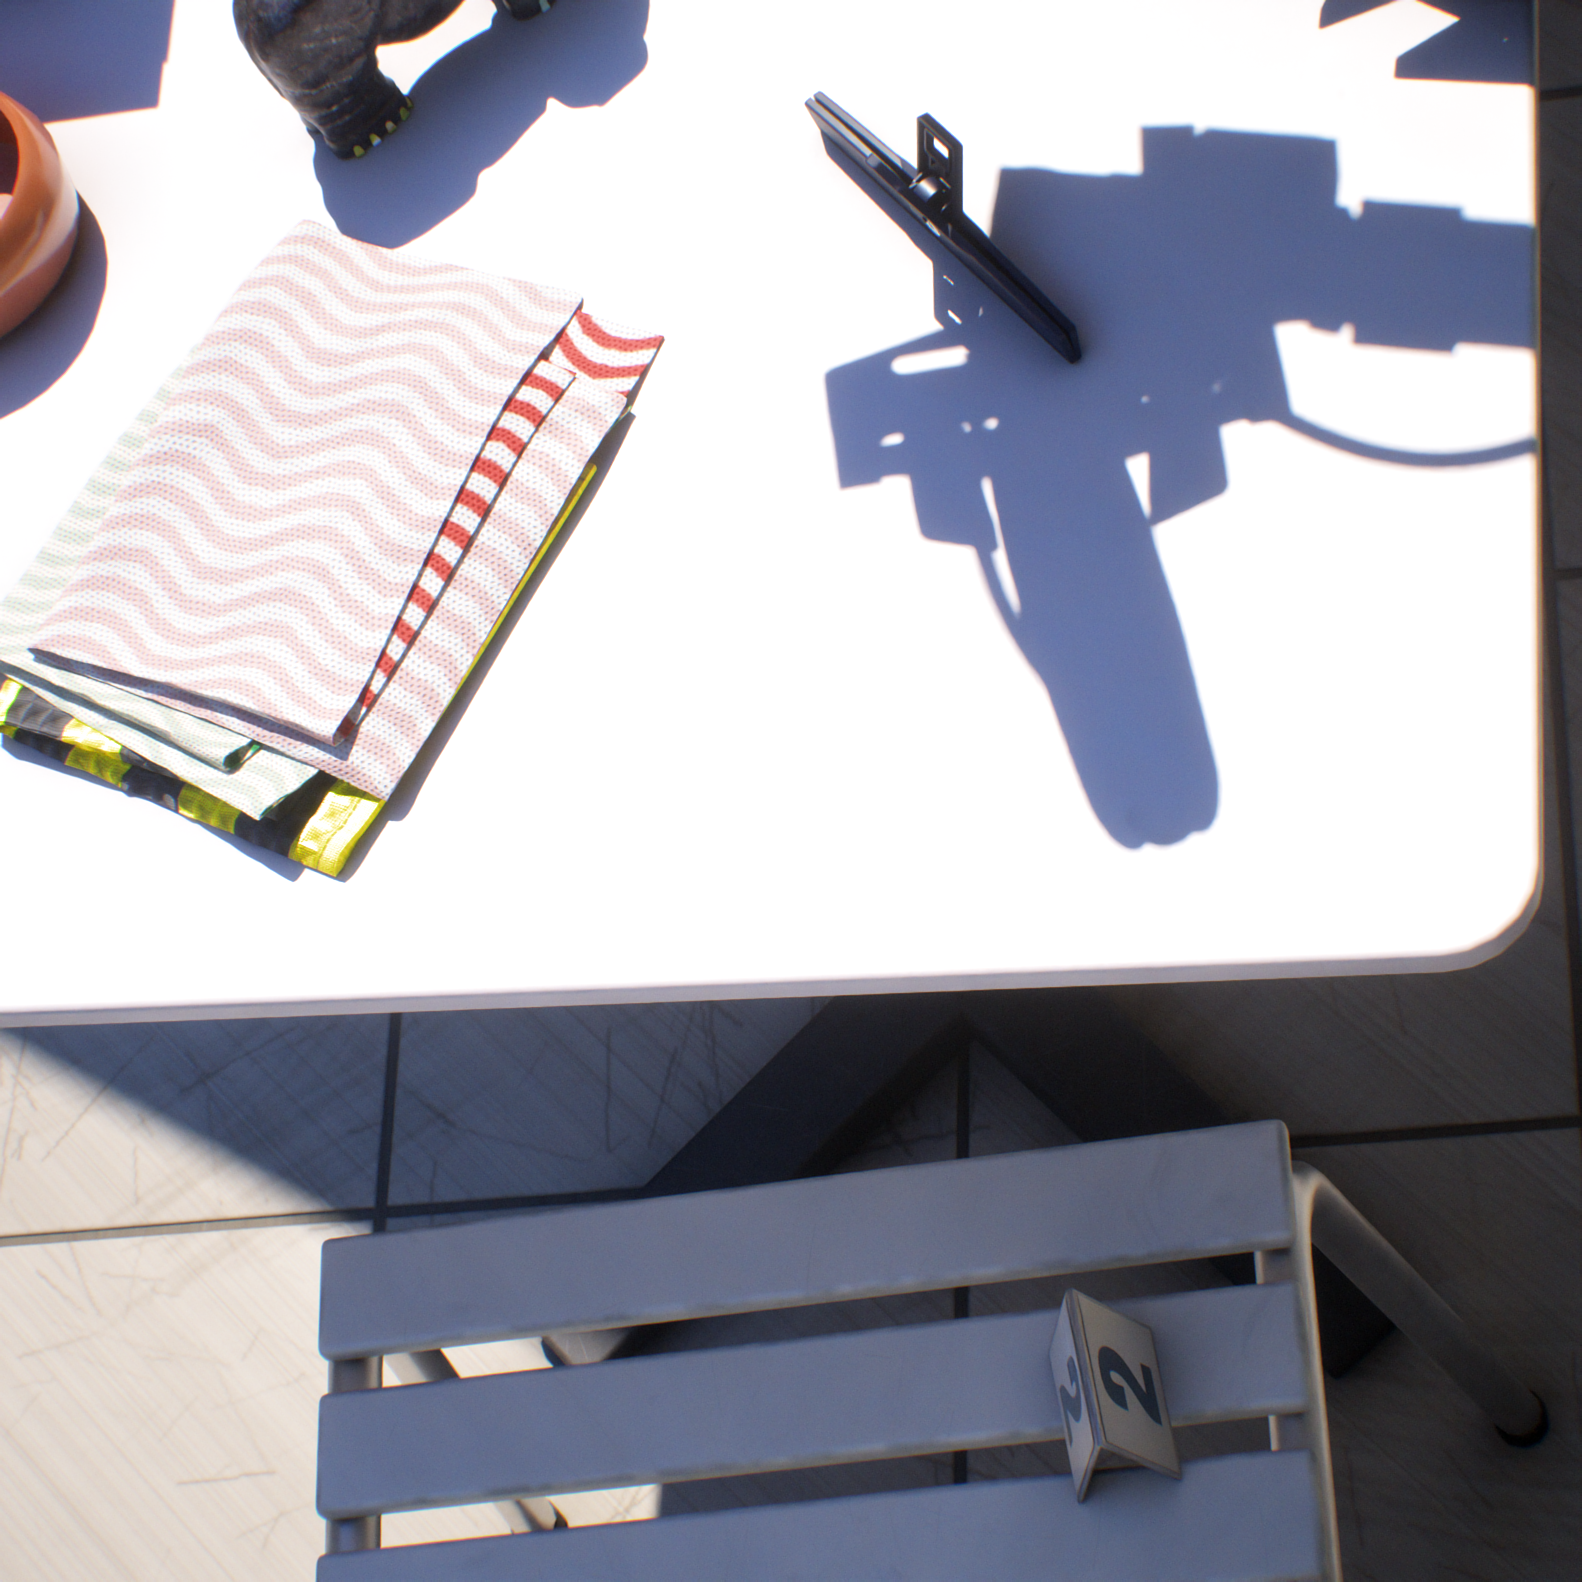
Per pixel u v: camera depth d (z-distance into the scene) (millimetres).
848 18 1484
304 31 1454
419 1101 2180
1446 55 1411
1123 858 1299
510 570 1399
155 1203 2192
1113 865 1299
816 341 1422
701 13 1503
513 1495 1590
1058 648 1340
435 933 1350
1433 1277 1994
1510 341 1351
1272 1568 1500
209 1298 2158
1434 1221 2007
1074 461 1372
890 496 1384
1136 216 1412
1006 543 1364
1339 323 1371
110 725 1401
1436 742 1290
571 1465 1585
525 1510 1980
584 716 1375
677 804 1350
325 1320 1638
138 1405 2139
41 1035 2260
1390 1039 2057
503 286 1464
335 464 1424
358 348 1446
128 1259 2181
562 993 1330
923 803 1326
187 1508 2105
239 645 1398
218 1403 2128
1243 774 1302
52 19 1583
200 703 1391
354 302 1461
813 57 1480
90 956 1380
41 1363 2165
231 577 1413
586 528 1410
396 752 1376
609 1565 1565
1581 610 2141
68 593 1423
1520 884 1260
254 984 1359
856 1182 1607
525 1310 1618
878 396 1405
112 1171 2208
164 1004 1365
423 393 1429
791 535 1387
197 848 1389
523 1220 1636
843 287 1430
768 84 1480
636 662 1379
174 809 1397
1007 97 1450
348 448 1426
